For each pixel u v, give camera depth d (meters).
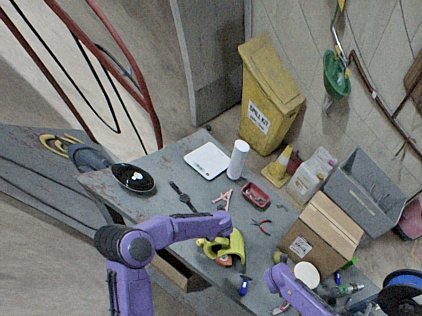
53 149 1.611
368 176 2.614
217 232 0.793
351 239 1.184
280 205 1.392
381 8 1.953
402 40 1.961
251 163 2.514
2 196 1.574
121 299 0.553
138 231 0.528
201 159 1.214
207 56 2.079
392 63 2.017
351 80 2.155
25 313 1.430
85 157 1.526
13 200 1.581
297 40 2.205
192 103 2.143
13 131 1.587
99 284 1.572
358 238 1.212
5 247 1.499
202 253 1.091
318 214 1.124
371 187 2.552
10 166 1.522
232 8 2.196
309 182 2.398
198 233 0.718
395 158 2.404
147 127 2.076
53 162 1.594
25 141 1.587
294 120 2.588
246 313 1.797
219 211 0.821
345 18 2.033
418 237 3.379
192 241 1.085
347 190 2.274
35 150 1.587
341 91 2.117
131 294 0.557
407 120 2.152
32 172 1.541
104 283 1.585
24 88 1.814
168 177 1.118
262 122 2.303
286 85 2.209
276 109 2.146
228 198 1.228
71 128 1.829
